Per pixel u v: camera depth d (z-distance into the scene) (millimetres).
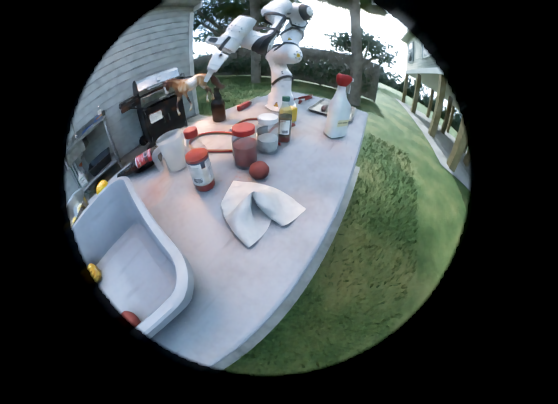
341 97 527
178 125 2113
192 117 2853
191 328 150
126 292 155
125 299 138
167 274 229
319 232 325
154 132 1802
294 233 326
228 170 477
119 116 1536
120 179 252
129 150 1951
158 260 248
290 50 584
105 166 1329
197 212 360
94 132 1176
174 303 107
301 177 457
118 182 251
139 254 244
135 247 255
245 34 407
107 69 874
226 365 307
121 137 1719
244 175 461
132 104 1320
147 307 151
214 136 640
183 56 1985
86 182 1013
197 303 198
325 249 1000
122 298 135
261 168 424
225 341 141
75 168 929
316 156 536
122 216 272
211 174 401
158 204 369
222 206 372
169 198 388
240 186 425
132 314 108
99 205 206
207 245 298
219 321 175
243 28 377
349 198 1348
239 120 761
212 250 291
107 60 765
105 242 213
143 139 2015
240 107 852
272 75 753
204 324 164
